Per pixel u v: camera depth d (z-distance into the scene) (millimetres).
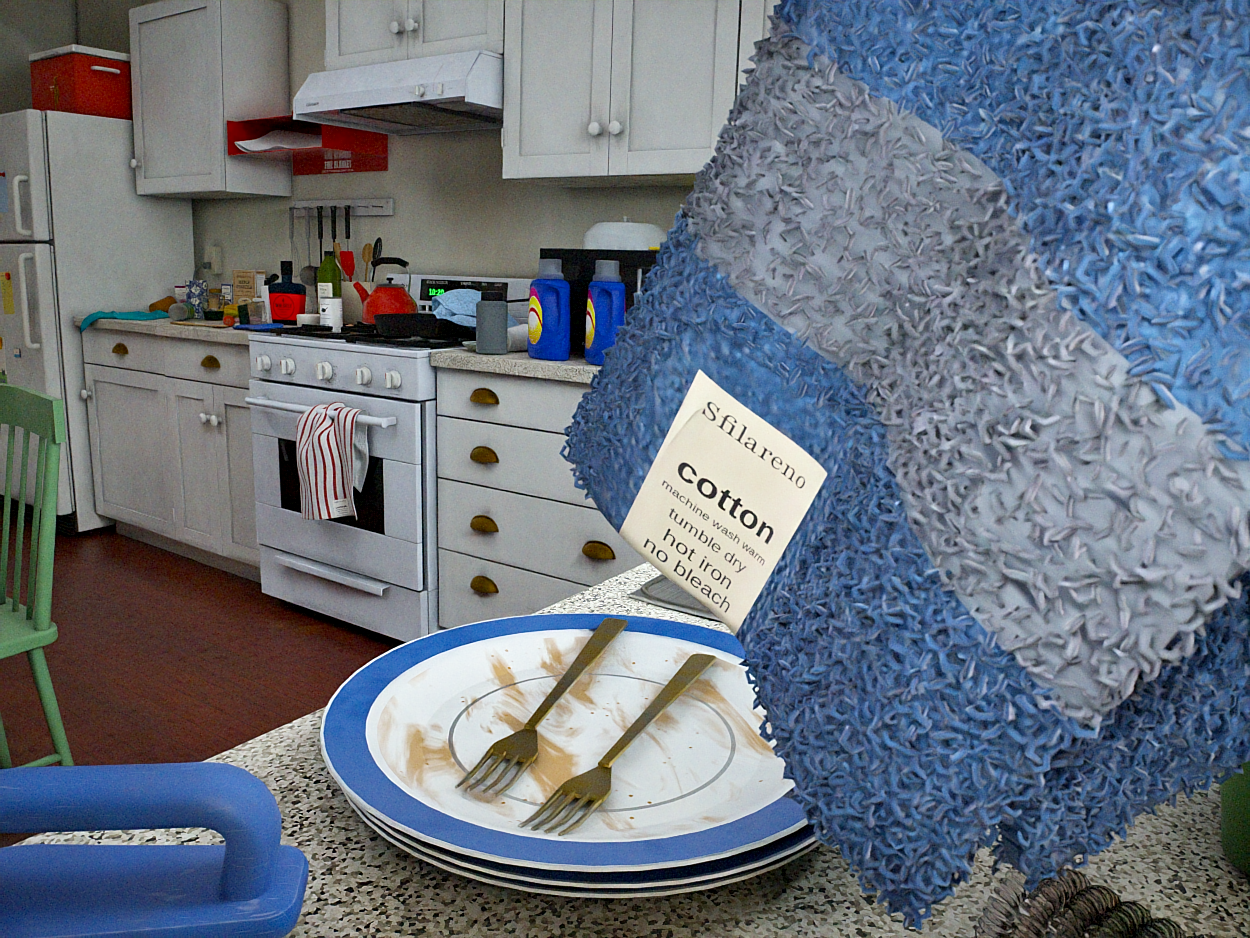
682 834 371
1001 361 135
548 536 2519
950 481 141
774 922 369
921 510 150
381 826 375
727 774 434
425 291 3334
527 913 370
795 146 178
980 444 137
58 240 3594
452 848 349
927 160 161
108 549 3728
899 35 160
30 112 3429
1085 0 135
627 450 218
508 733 465
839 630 172
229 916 307
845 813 169
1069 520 121
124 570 3489
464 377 2592
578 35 2543
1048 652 129
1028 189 139
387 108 2788
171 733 2314
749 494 201
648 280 222
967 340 146
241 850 310
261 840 312
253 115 3548
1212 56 105
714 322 196
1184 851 418
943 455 142
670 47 2399
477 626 565
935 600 146
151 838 406
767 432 194
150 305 3823
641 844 359
